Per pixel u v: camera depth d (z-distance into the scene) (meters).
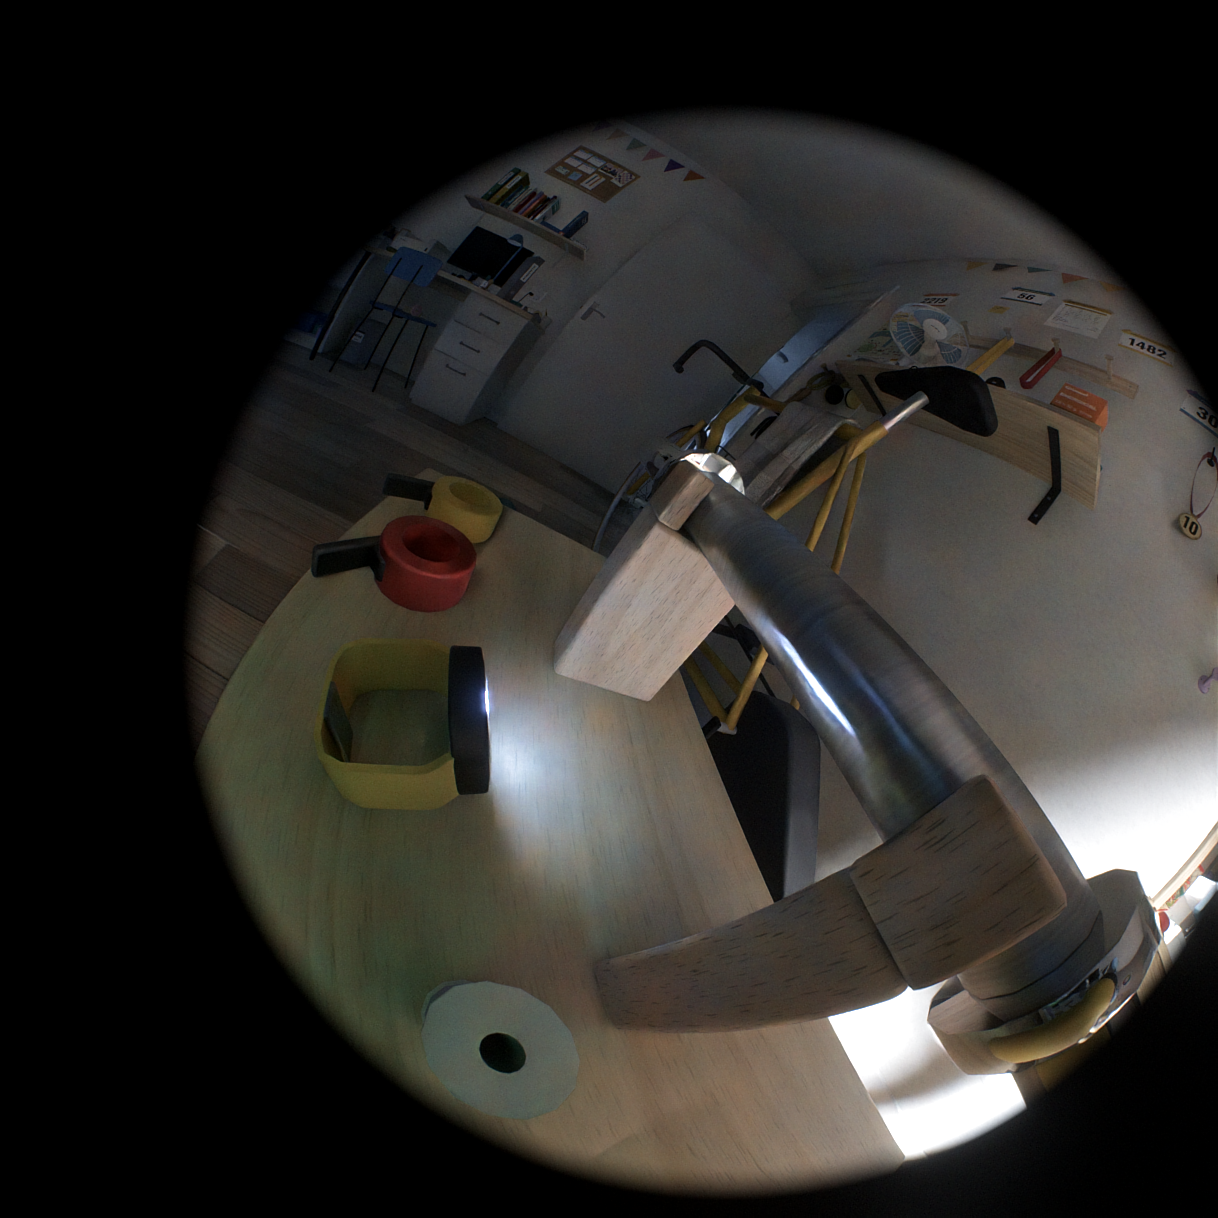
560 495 1.674
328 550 0.074
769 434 0.673
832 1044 0.084
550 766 0.123
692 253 1.348
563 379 1.739
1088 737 0.366
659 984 0.056
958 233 0.614
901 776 0.053
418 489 0.147
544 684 0.151
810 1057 0.075
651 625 0.162
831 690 0.069
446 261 0.774
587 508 1.820
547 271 1.224
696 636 0.177
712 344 0.814
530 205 0.704
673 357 1.900
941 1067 0.250
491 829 0.087
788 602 0.085
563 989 0.062
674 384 2.048
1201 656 0.208
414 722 0.089
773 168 0.709
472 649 0.086
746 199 1.112
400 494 0.139
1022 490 0.550
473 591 0.154
